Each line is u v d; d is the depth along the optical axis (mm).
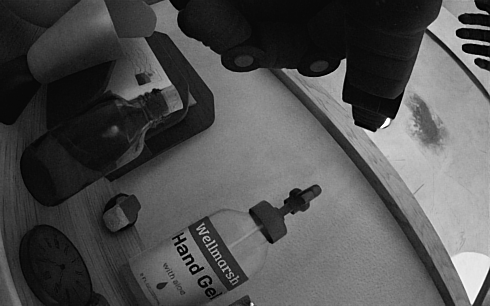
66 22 70
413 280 204
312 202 255
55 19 92
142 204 245
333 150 288
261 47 61
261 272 217
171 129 257
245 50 61
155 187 255
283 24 62
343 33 54
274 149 285
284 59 65
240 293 206
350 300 200
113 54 93
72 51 77
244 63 67
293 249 230
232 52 61
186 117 265
